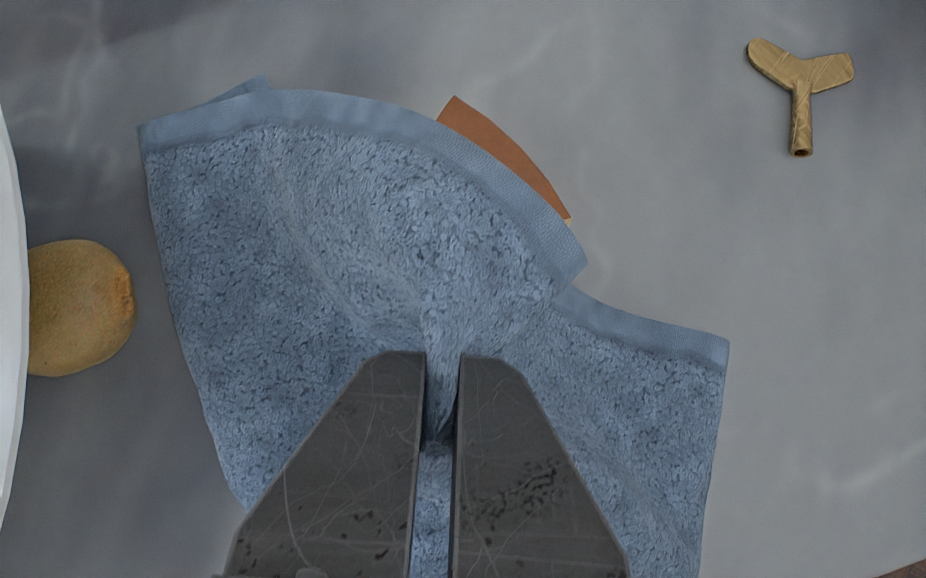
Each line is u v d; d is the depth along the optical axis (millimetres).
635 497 231
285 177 241
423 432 197
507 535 150
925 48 306
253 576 138
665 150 298
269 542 145
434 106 302
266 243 264
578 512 156
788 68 298
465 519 152
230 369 263
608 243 291
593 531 152
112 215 296
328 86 304
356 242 213
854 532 270
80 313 247
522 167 240
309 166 230
